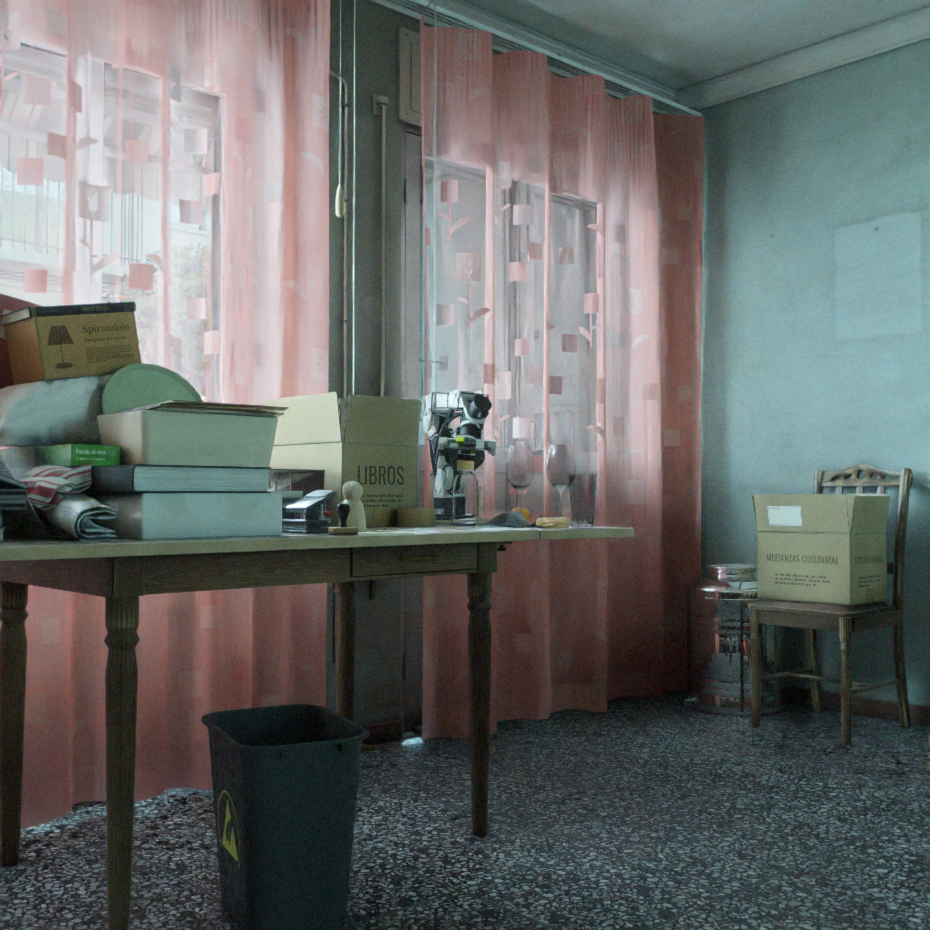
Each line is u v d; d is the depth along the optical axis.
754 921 2.114
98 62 3.106
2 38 2.700
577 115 4.135
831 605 3.686
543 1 3.855
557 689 4.041
